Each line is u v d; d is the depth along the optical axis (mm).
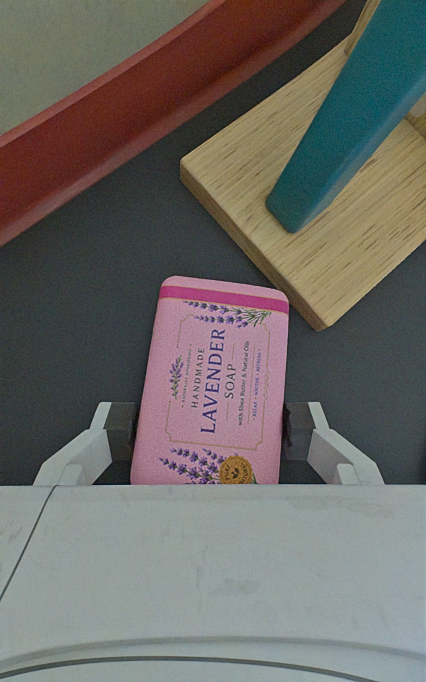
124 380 181
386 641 85
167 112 207
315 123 139
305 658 84
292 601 90
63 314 184
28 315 182
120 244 194
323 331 197
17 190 176
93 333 184
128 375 182
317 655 85
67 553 98
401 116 134
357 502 111
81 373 179
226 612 88
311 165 150
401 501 111
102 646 85
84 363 180
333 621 87
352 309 201
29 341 180
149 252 195
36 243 189
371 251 191
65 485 117
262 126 197
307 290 183
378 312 202
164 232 198
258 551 99
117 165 204
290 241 187
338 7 239
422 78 112
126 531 103
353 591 92
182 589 92
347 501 111
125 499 111
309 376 192
